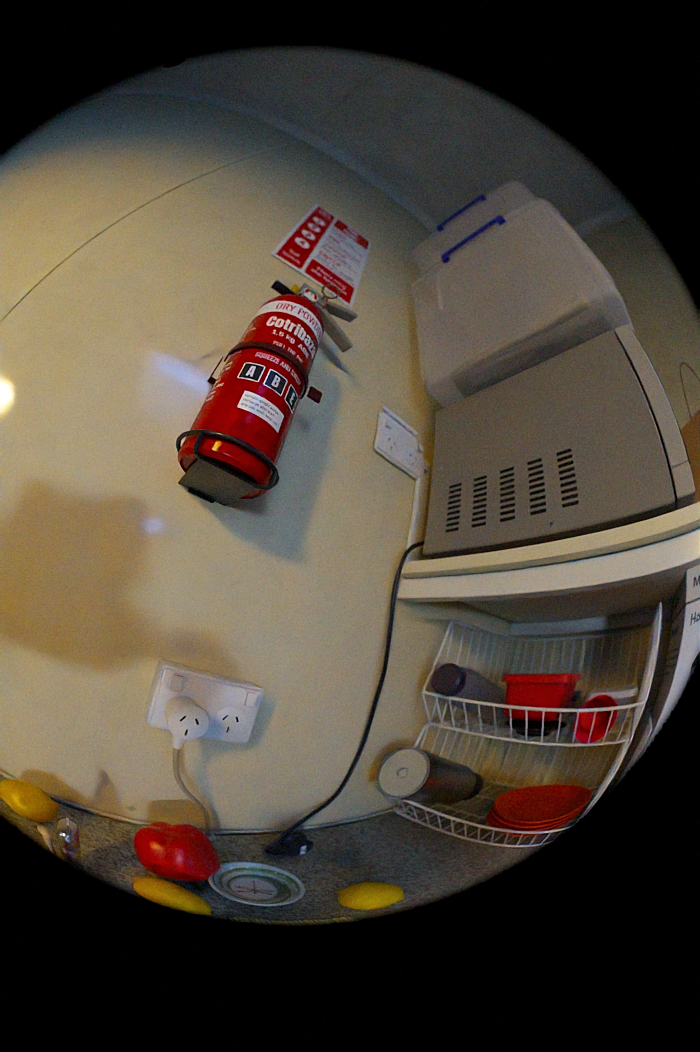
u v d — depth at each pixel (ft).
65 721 0.725
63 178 1.058
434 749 1.500
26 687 0.692
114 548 0.999
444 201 3.396
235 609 1.165
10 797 0.293
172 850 0.441
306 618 1.303
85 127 1.153
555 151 1.368
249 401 0.984
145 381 1.183
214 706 0.923
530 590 0.978
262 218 1.818
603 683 1.286
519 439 1.251
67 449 0.977
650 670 0.577
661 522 0.539
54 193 1.025
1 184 0.750
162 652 0.988
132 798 0.721
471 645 1.854
